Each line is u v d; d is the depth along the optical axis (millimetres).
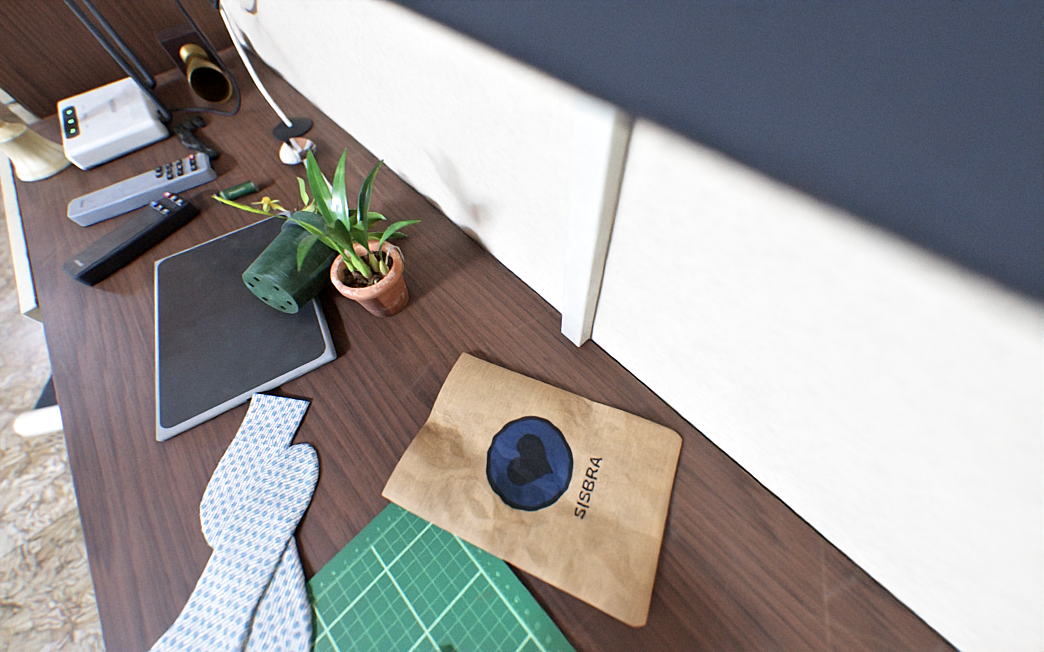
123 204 494
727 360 228
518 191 294
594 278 265
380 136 468
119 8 653
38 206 525
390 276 338
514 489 285
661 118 57
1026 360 119
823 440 208
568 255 260
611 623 246
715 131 51
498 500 279
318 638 250
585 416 317
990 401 133
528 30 64
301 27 443
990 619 195
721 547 263
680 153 166
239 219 481
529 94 217
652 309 255
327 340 366
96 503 308
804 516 268
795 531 265
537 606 251
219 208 496
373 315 388
